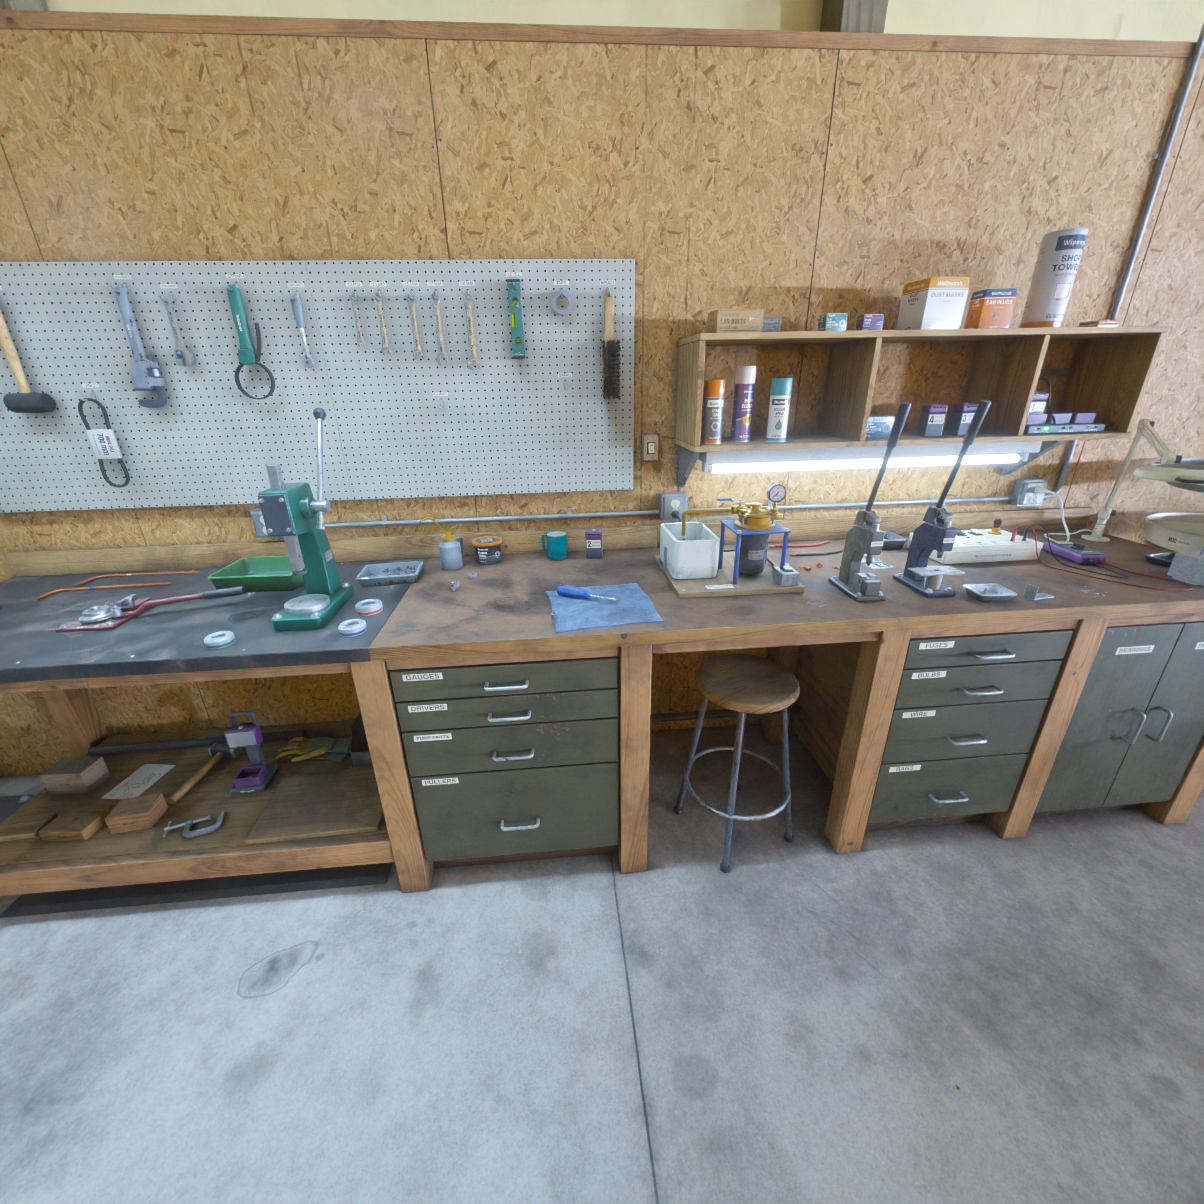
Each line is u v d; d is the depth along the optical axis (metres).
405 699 1.427
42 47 1.409
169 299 1.597
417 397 1.789
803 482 2.050
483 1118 1.166
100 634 1.437
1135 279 1.872
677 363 1.844
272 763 1.961
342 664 1.372
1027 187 1.734
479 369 1.772
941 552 1.540
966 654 1.531
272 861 1.602
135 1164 1.108
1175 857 1.753
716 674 1.707
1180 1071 1.218
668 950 1.502
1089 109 1.666
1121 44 1.607
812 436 1.893
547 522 2.023
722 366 1.863
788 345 1.856
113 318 1.629
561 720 1.497
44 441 1.742
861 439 1.722
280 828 1.647
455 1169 1.091
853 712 1.639
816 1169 1.080
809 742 2.134
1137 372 1.748
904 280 1.808
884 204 1.717
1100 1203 1.027
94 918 1.630
